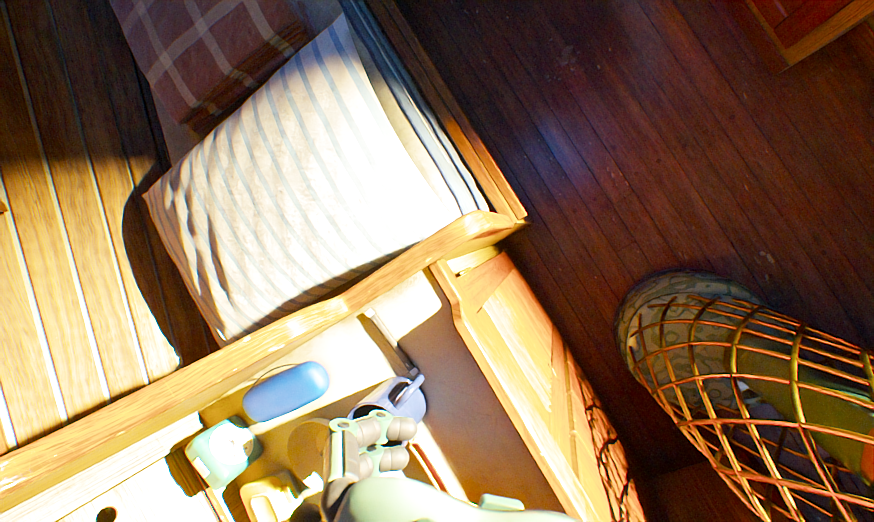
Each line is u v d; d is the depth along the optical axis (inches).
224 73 22.91
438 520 4.25
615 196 46.41
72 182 26.00
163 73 23.82
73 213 25.78
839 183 39.65
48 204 24.70
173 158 28.93
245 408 22.39
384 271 17.37
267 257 21.91
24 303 22.93
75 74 27.07
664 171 44.47
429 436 20.43
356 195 20.07
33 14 25.57
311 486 21.66
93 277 26.19
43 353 23.53
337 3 23.39
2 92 23.59
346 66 20.62
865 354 23.15
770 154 41.16
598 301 48.50
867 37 36.01
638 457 49.03
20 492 13.34
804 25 33.07
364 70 21.40
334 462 5.61
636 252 46.44
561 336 45.74
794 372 20.97
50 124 25.45
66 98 26.40
